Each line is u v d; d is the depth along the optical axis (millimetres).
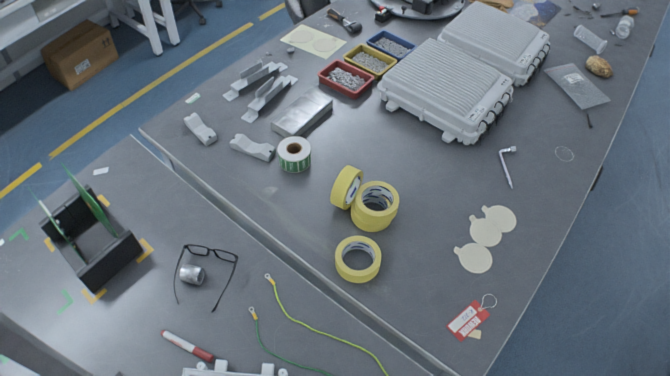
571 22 1794
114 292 1018
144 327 968
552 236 1133
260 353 944
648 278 1974
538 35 1560
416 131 1355
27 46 2789
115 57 2943
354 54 1566
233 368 921
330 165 1269
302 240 1121
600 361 1734
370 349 955
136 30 3189
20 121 2594
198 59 2943
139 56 2980
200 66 2895
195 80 2806
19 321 953
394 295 1034
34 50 2749
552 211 1182
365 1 1817
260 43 3050
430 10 1696
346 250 1092
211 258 1084
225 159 1278
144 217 1152
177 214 1160
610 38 1738
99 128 2545
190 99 1433
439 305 1018
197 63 2916
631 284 1957
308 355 945
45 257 1066
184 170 1284
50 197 1185
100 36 2751
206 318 989
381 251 1105
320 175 1246
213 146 1308
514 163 1285
